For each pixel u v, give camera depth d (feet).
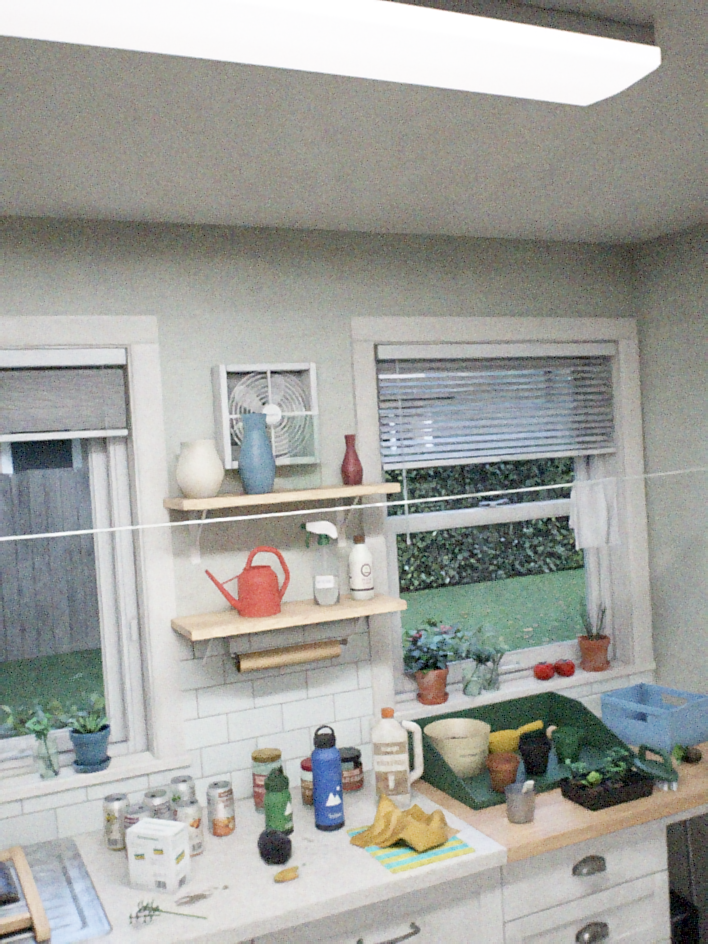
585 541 7.830
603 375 9.953
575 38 4.270
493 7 4.151
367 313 8.715
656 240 9.766
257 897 6.361
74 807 7.567
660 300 9.776
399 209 7.939
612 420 10.094
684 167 7.114
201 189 6.962
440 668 9.222
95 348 7.632
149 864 6.512
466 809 7.661
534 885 7.121
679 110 5.796
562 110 5.685
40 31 3.727
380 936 6.588
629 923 7.558
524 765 8.333
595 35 4.396
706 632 9.503
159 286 7.883
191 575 8.009
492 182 7.248
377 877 6.554
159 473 7.833
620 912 7.517
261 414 7.657
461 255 9.149
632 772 7.872
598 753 8.738
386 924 6.608
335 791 7.378
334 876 6.608
